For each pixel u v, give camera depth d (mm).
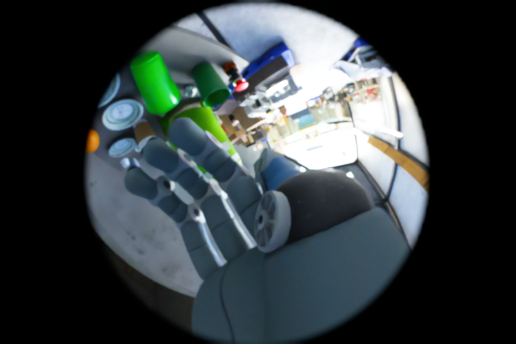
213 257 64
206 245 69
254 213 63
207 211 77
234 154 328
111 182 179
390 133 1250
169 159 61
